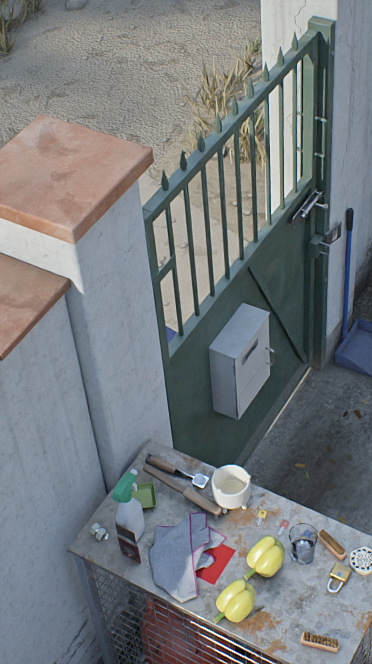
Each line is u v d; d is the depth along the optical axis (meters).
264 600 2.813
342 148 3.984
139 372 3.063
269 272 3.919
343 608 2.779
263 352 3.830
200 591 2.846
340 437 4.445
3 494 2.715
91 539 2.988
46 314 2.611
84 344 2.785
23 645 3.089
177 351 3.349
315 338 4.584
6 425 2.619
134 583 2.878
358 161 4.203
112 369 2.906
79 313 2.699
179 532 2.967
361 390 4.619
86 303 2.666
